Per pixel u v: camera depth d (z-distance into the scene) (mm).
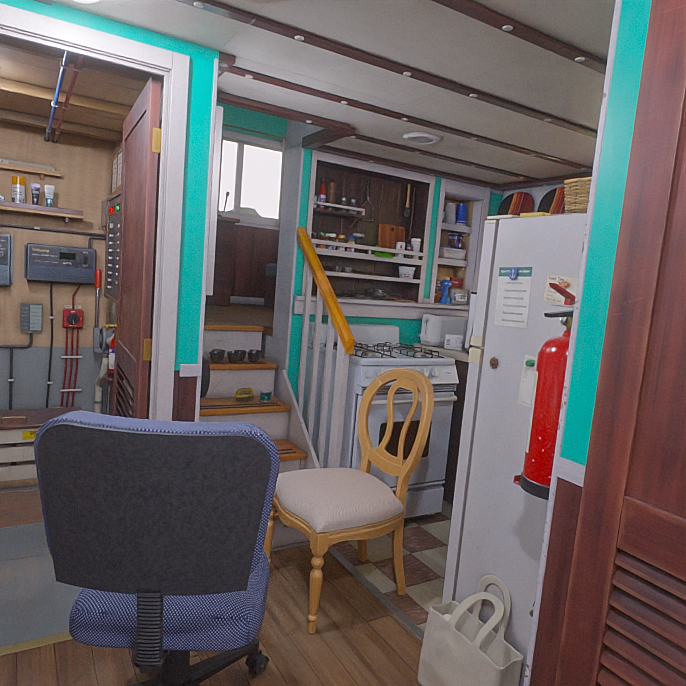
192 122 1801
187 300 1876
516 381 1647
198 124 1812
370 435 2691
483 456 1759
